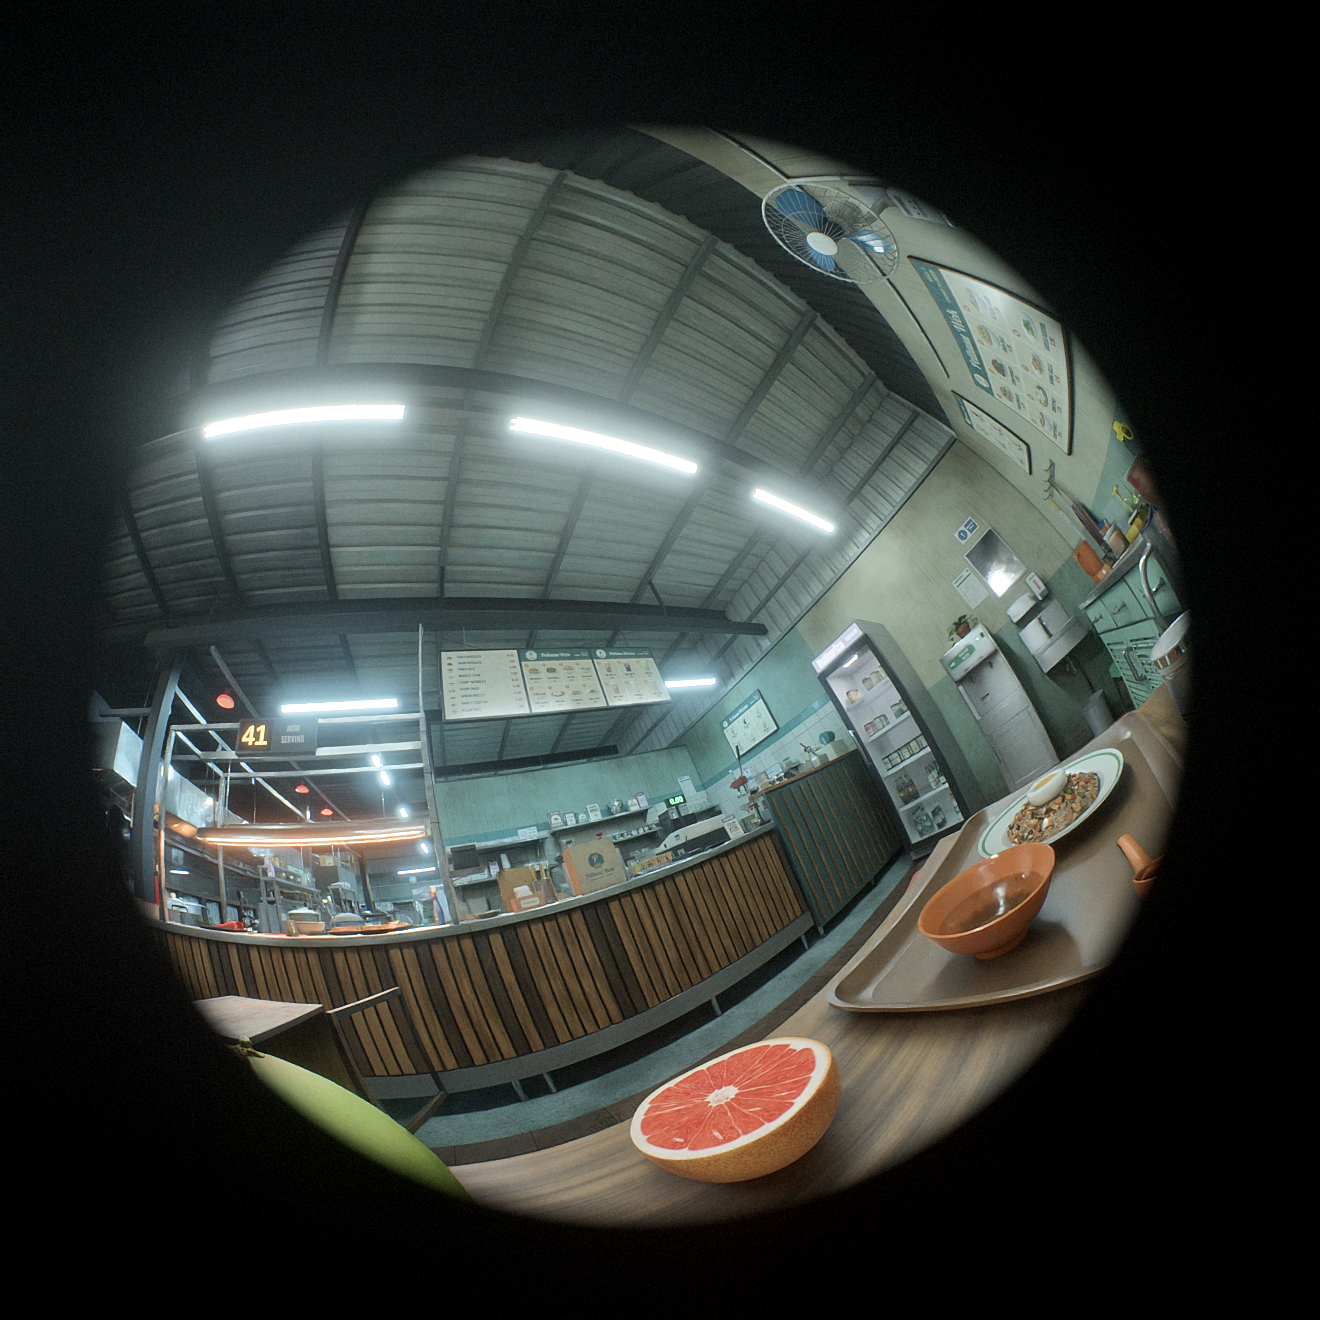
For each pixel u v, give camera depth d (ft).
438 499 7.366
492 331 4.467
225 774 4.170
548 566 10.563
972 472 6.263
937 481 7.282
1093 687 4.032
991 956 0.376
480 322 4.345
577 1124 1.937
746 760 14.776
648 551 11.467
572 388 6.100
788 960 5.512
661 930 4.816
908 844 7.045
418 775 17.684
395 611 8.601
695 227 3.394
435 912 4.729
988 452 5.180
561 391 5.701
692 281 4.468
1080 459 1.872
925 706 7.619
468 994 3.201
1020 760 5.202
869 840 7.744
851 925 5.636
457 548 8.829
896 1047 0.329
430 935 3.456
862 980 0.632
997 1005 0.242
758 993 4.605
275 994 1.752
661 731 20.248
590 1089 2.760
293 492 5.179
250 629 5.081
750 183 1.382
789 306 5.349
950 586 7.573
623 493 9.286
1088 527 2.728
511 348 5.133
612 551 10.962
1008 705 5.545
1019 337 1.184
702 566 12.940
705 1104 0.288
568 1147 0.292
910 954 0.636
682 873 5.600
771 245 3.177
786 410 8.209
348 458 5.406
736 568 13.238
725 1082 0.338
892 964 0.644
